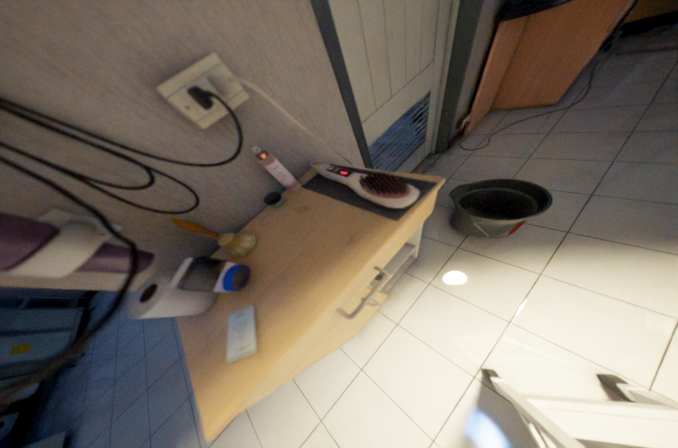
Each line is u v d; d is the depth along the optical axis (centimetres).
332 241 32.0
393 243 33.0
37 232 18.7
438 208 104.4
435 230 97.2
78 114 22.9
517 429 51.9
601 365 52.7
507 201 81.7
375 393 68.2
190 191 32.8
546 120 111.2
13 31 18.0
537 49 99.1
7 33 17.8
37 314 164.0
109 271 24.7
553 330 60.2
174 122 29.1
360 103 63.9
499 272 75.3
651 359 50.1
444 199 106.4
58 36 19.5
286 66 35.3
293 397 77.7
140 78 24.6
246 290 33.1
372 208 32.6
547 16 88.6
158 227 35.4
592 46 89.5
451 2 66.6
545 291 66.5
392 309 82.8
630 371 50.3
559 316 61.5
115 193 28.9
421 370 67.0
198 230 31.9
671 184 70.4
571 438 30.9
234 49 29.2
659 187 71.3
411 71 72.8
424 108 94.6
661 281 57.4
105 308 189.0
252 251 39.2
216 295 35.0
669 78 96.2
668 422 34.9
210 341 29.5
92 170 26.0
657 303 55.2
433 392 62.5
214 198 39.6
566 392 52.3
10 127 20.4
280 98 37.7
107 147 25.8
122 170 28.0
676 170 72.3
